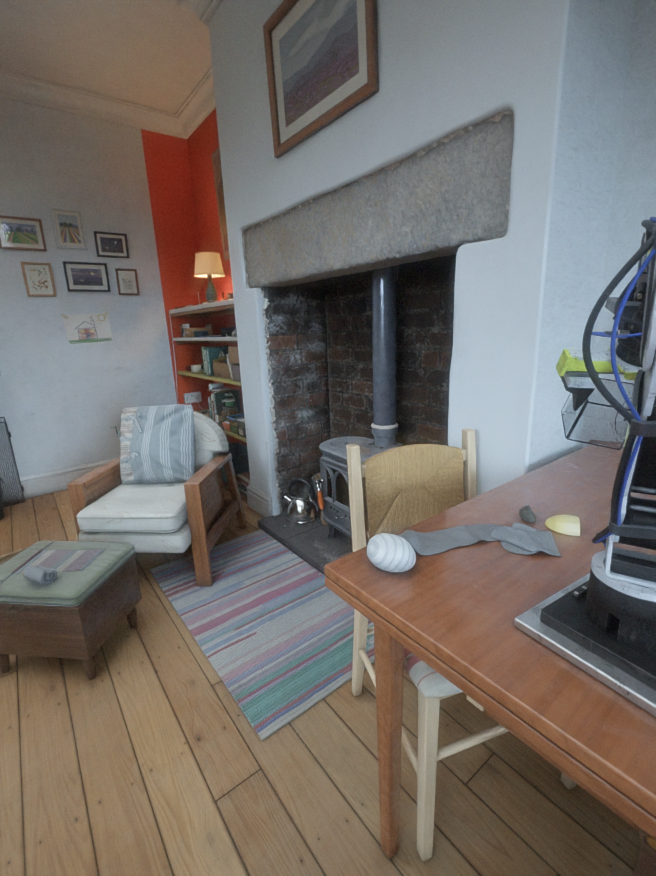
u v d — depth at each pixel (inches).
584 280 45.54
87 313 121.27
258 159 75.65
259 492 100.81
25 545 92.36
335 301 93.35
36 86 103.68
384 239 56.90
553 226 39.80
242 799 40.56
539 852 35.59
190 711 50.20
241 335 93.99
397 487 45.83
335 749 44.98
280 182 71.61
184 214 132.19
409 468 45.83
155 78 104.66
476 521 32.25
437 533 30.46
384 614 22.99
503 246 42.98
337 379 97.68
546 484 38.81
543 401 44.90
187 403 143.68
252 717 48.77
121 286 124.91
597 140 41.83
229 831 38.01
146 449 76.88
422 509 47.06
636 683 16.95
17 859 36.63
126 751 45.71
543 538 28.75
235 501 89.69
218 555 84.31
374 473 43.98
